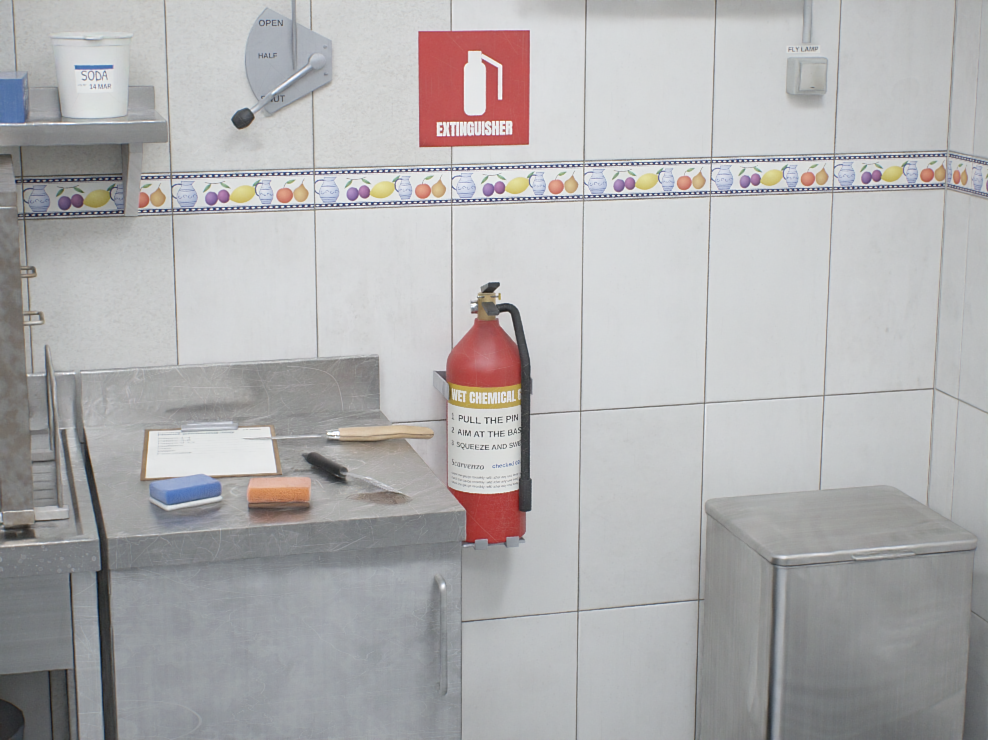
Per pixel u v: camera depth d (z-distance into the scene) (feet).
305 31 10.828
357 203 11.172
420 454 11.624
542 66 11.288
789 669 10.990
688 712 12.526
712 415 12.094
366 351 11.387
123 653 9.102
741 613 11.392
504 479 11.228
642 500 12.095
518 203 11.443
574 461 11.908
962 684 11.338
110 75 10.077
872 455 12.471
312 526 9.147
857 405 12.359
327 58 10.895
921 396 12.472
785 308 12.065
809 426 12.299
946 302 12.260
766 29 11.615
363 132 11.088
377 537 9.248
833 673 11.075
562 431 11.841
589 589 12.134
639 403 11.941
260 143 10.941
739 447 12.196
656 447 12.039
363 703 9.494
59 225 10.740
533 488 11.875
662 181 11.653
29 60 10.498
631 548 12.149
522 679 12.149
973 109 11.783
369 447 10.495
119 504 9.413
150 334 11.016
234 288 11.088
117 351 10.986
